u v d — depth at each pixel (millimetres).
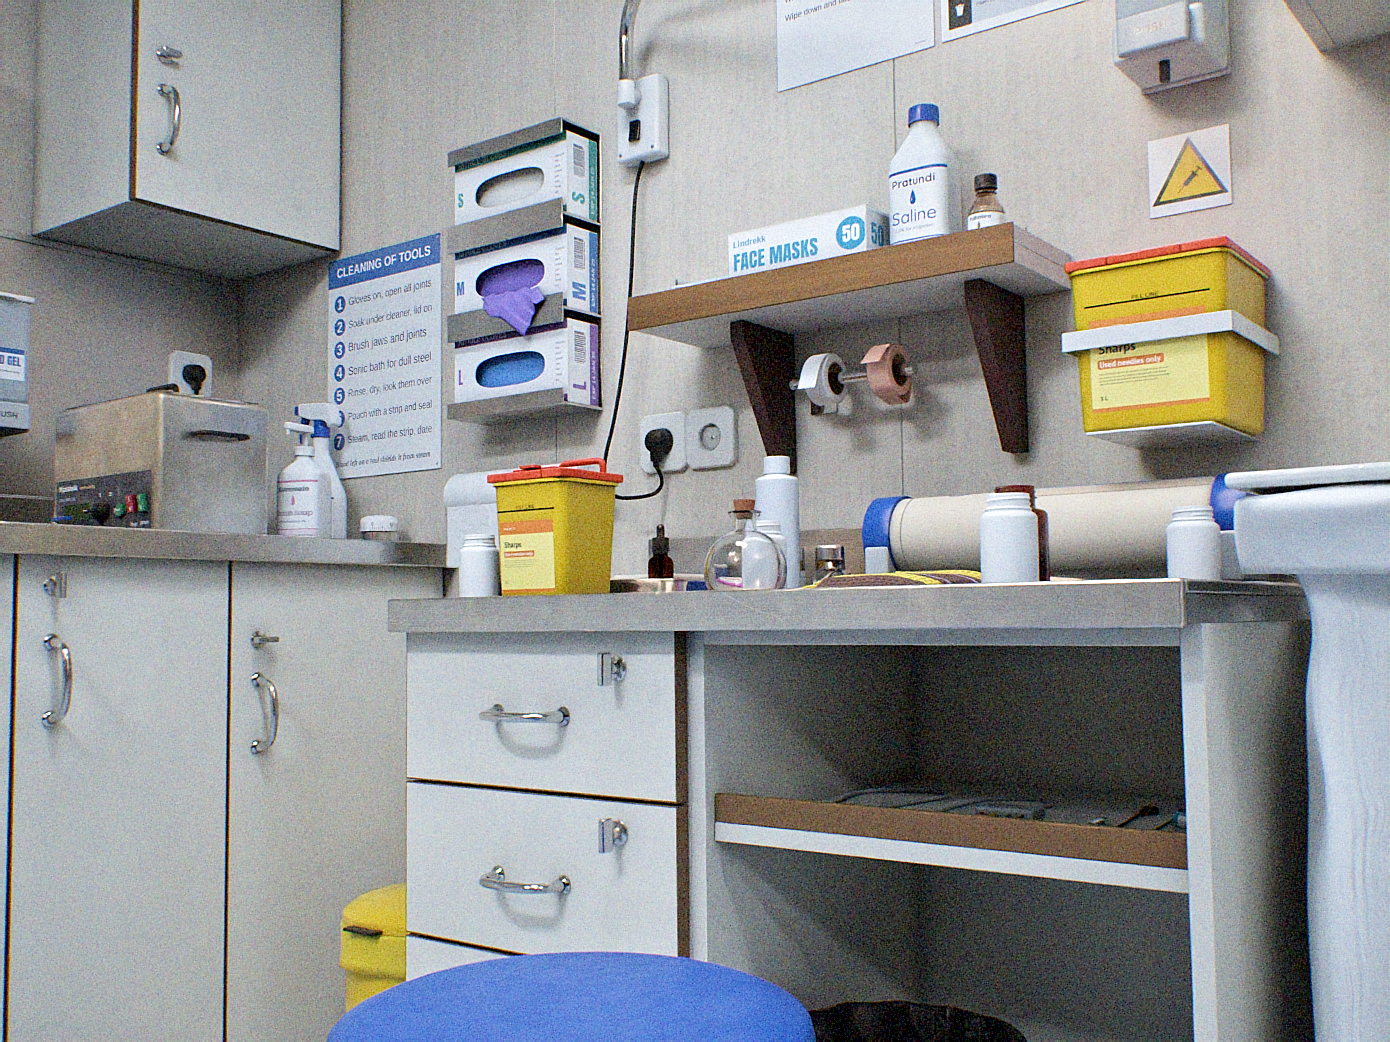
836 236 1616
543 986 975
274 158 2308
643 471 1969
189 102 2182
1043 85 1619
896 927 1603
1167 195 1520
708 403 1903
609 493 1528
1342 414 1401
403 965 1724
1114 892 1505
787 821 1273
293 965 1941
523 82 2159
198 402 1999
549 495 1474
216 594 1871
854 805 1232
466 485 2058
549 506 1474
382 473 2318
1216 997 1018
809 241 1639
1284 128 1449
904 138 1731
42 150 2279
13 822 1634
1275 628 1208
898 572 1356
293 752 1959
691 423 1905
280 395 2510
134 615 1772
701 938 1310
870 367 1624
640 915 1331
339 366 2403
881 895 1578
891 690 1622
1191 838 1034
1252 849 1114
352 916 1783
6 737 1632
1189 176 1506
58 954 1669
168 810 1797
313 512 2124
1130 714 1504
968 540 1480
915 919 1641
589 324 2008
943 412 1679
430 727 1528
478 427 2184
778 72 1854
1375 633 996
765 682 1408
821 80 1813
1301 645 1280
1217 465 1475
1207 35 1415
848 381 1672
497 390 2051
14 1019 1623
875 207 1753
